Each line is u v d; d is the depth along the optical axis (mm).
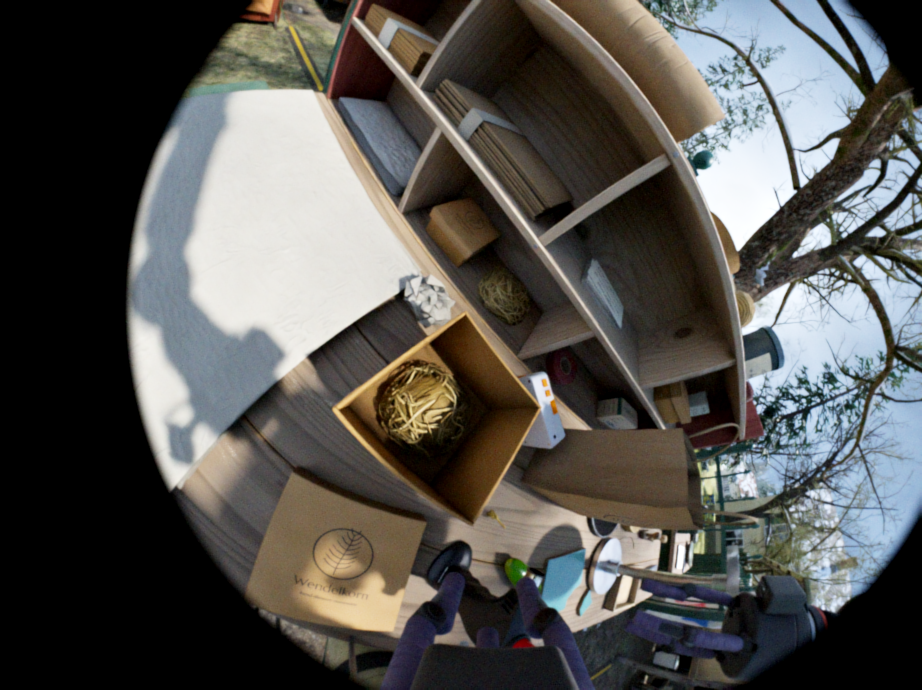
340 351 150
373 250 199
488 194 347
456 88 149
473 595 75
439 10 131
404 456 156
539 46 170
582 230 333
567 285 235
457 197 366
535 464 268
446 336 216
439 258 300
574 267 267
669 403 323
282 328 98
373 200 227
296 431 86
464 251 291
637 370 319
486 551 154
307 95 111
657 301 356
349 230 178
